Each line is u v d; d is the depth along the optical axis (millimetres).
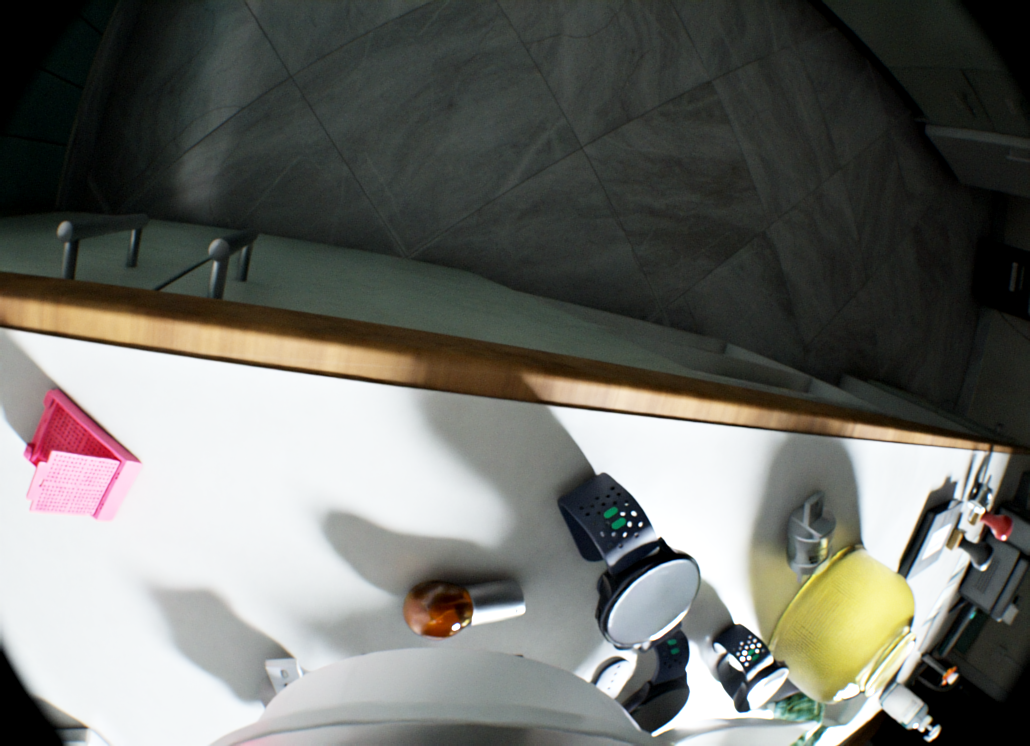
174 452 138
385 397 160
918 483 354
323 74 858
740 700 253
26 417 111
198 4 690
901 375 1969
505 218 1098
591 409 192
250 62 790
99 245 350
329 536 166
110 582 137
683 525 230
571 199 1139
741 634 266
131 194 775
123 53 653
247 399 143
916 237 1753
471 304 495
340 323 169
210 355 136
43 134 483
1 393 104
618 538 167
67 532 126
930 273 1880
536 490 192
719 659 294
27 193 495
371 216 992
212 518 148
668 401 205
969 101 1140
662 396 203
